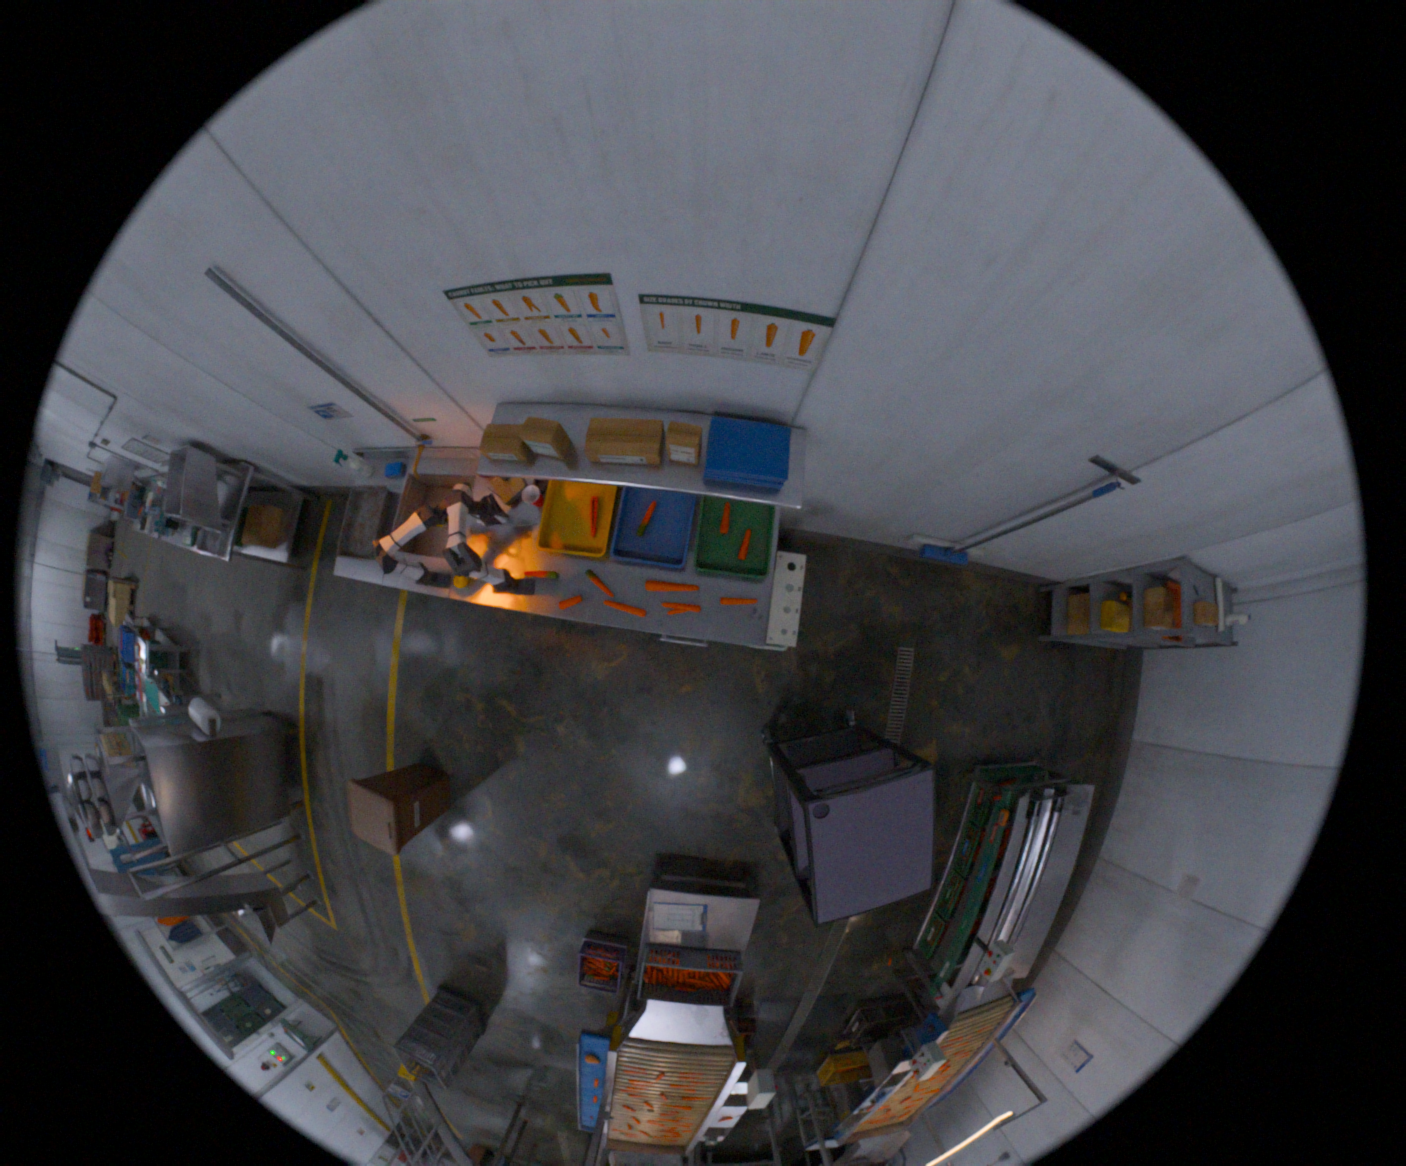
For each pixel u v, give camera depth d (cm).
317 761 243.1
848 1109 115.3
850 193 40.3
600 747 244.4
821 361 87.4
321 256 45.4
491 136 30.7
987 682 243.2
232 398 94.4
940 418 97.4
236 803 155.3
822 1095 184.8
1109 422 66.7
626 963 222.6
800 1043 203.4
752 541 167.8
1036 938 147.7
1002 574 243.7
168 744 100.6
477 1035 192.2
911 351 75.0
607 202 48.4
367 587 259.7
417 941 221.9
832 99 23.6
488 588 168.0
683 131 33.4
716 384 105.7
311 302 59.3
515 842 236.5
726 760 242.2
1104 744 231.2
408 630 255.1
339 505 268.9
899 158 30.8
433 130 25.8
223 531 174.9
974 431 97.9
